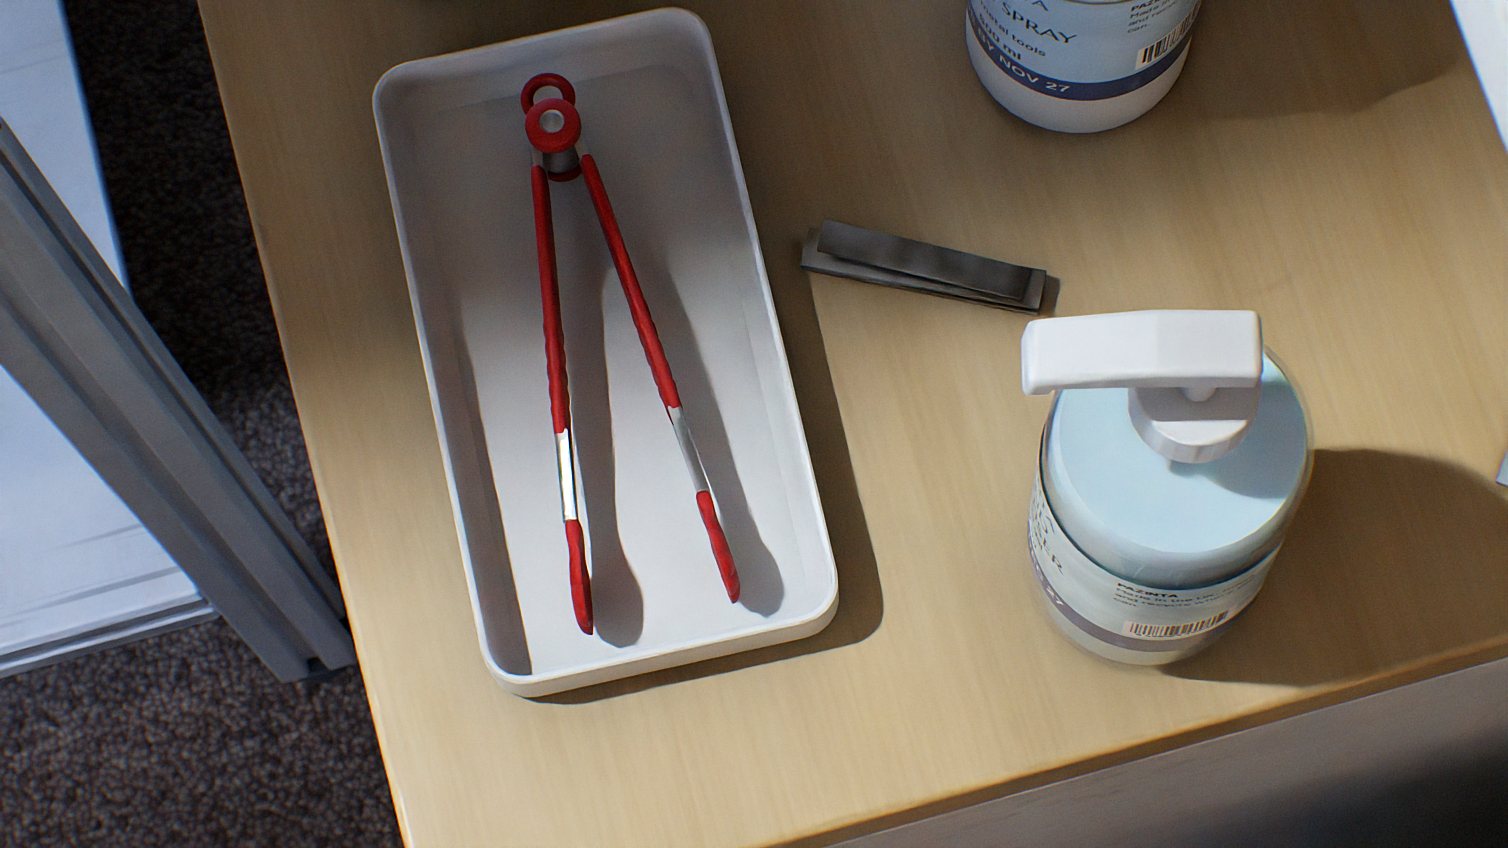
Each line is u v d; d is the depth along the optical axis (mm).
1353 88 939
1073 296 923
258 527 1436
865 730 888
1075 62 882
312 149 946
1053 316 922
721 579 899
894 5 953
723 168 934
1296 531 900
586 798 885
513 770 888
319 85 952
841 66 947
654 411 915
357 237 937
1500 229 924
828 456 912
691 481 908
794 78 947
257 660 1722
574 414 915
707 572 900
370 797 1697
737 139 942
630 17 928
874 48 949
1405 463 904
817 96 945
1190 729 886
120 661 1725
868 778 884
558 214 934
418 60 926
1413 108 936
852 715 889
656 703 892
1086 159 936
